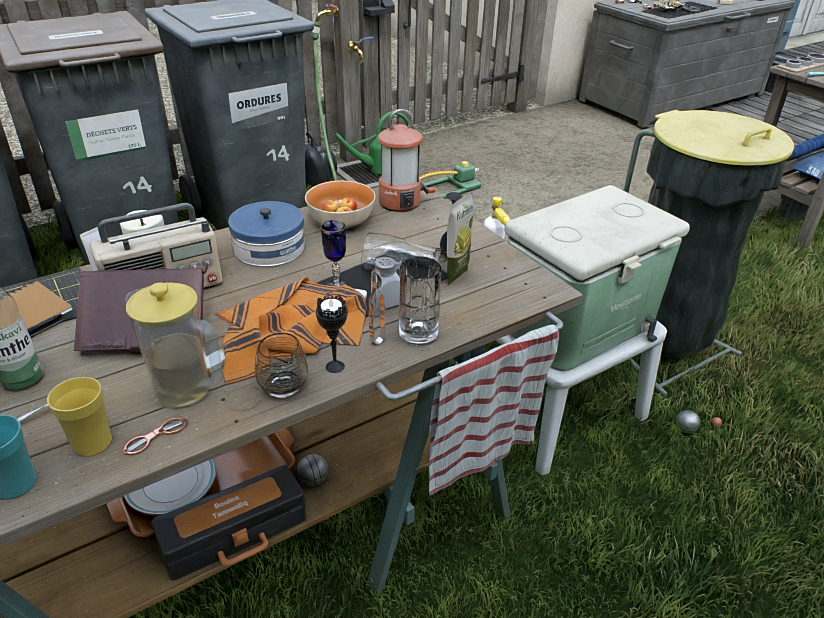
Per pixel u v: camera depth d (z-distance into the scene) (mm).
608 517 1896
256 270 1491
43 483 1021
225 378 1211
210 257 1391
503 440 1457
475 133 4128
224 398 1171
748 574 1780
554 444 1988
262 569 1742
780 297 2804
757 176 1943
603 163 3821
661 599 1731
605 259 1692
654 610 1655
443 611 1693
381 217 1692
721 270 2172
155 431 1101
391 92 3824
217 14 2626
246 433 1111
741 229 2090
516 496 1940
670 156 2020
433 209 1731
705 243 2102
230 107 2631
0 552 1453
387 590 1713
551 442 1973
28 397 1164
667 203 2110
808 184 3021
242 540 1438
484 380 1307
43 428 1109
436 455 1350
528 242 1775
